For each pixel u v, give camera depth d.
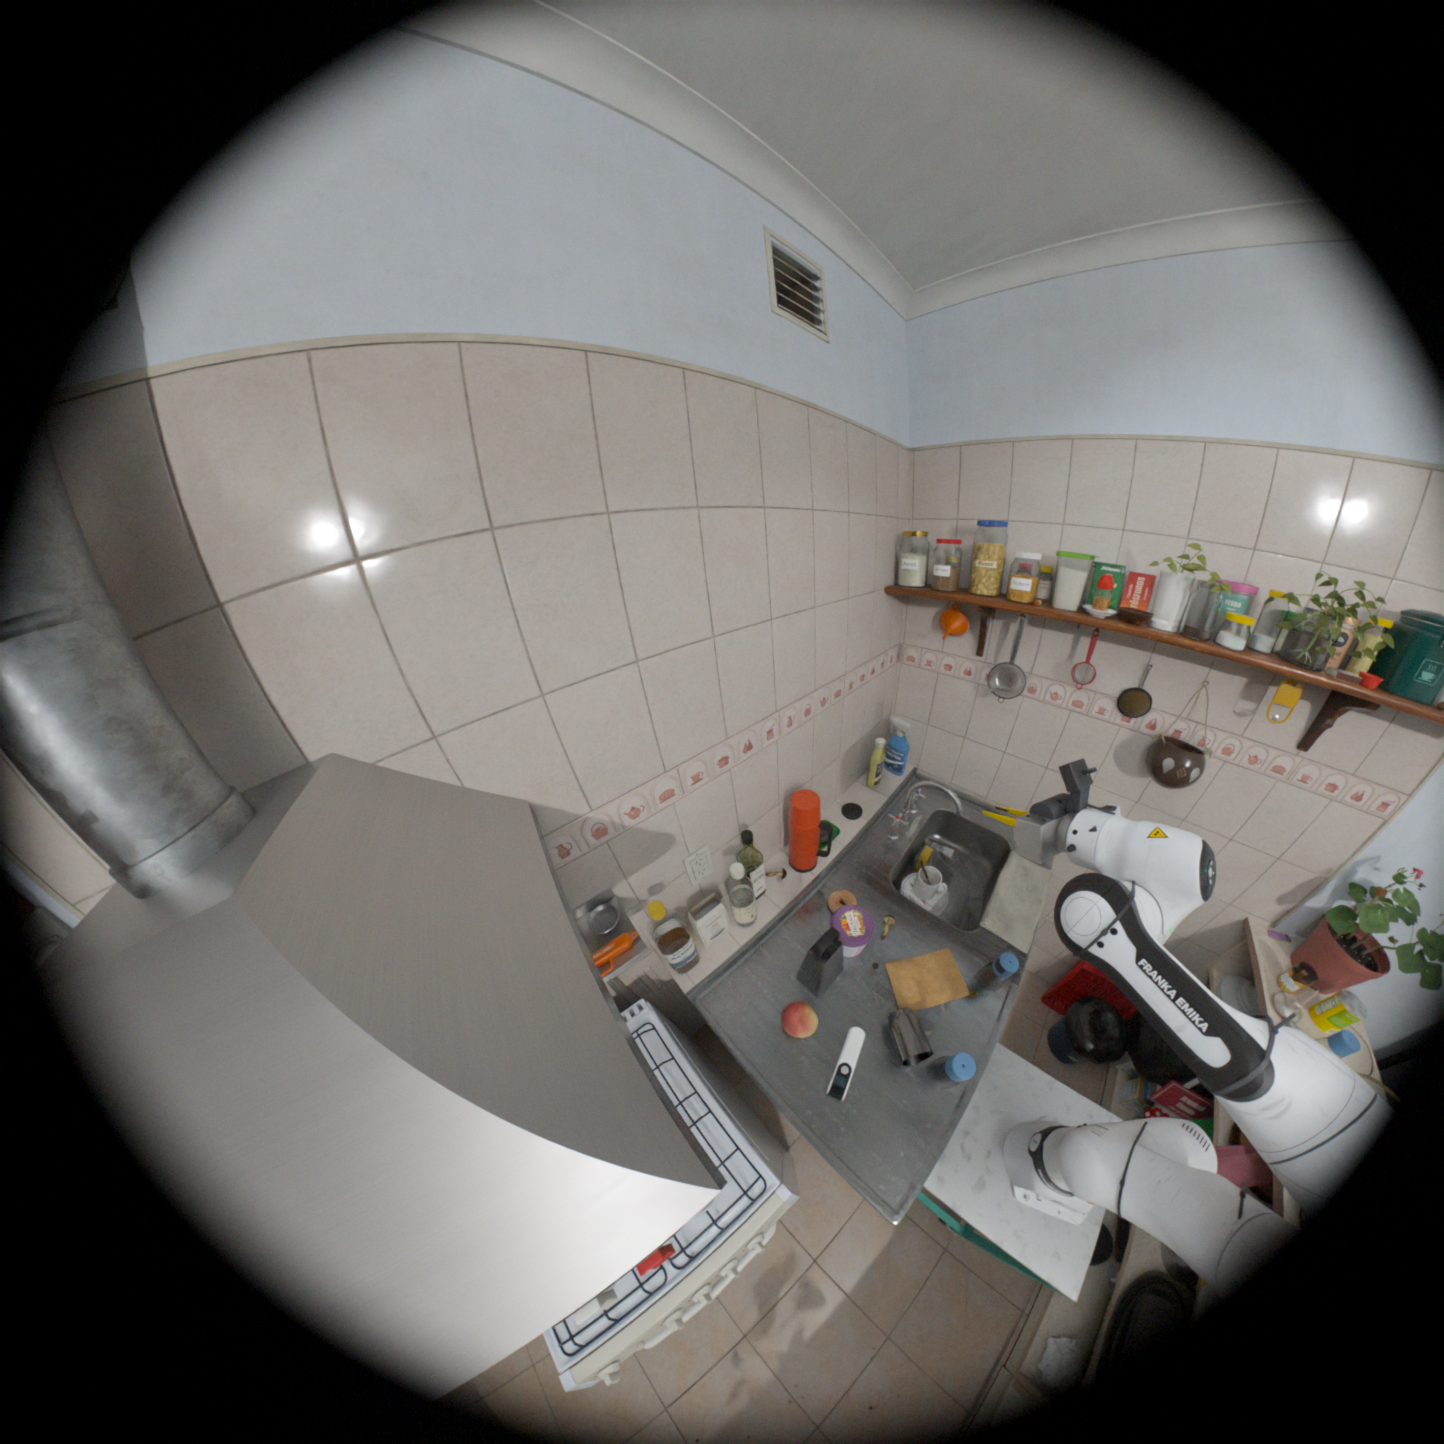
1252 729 0.406
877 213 0.346
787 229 0.358
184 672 0.122
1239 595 0.344
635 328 0.314
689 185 0.240
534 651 0.390
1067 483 0.592
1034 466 0.633
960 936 0.711
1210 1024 0.105
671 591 0.502
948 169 0.223
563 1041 0.158
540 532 0.348
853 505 0.745
